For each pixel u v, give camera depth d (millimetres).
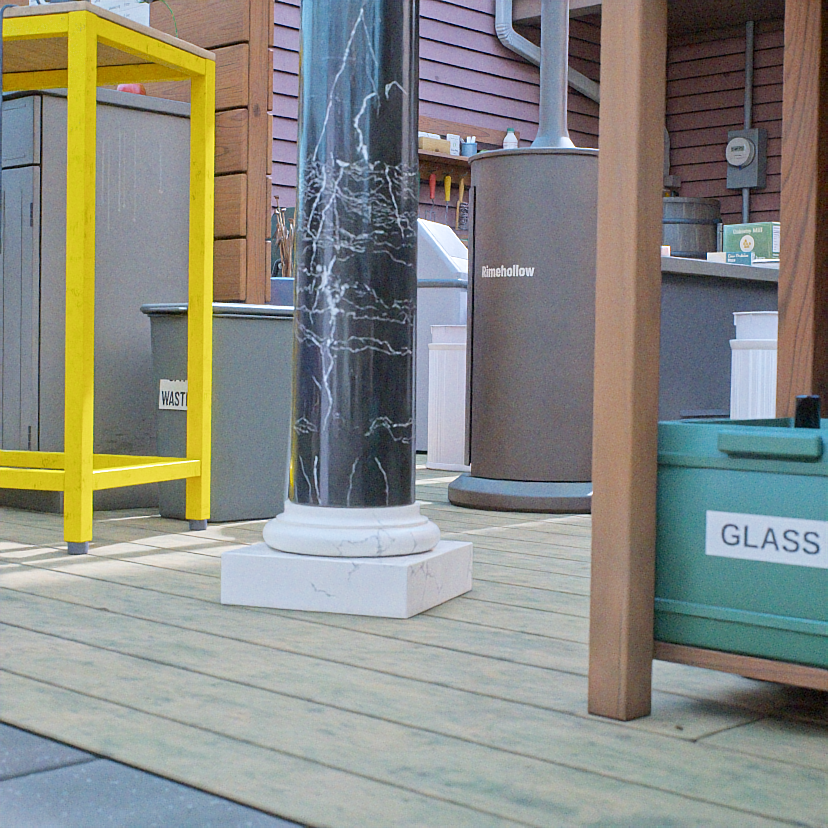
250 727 1330
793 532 1309
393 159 1983
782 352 1626
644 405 1376
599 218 1384
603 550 1385
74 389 2451
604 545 1385
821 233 1606
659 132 1378
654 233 1378
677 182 8646
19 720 1340
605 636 1385
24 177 3046
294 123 6713
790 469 1308
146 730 1311
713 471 1364
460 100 7508
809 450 1285
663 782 1176
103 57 2806
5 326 3104
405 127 1997
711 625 1368
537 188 3283
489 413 3359
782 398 1627
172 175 3275
